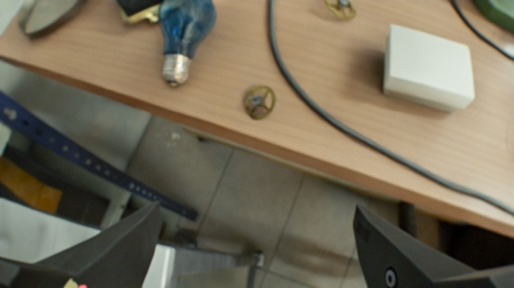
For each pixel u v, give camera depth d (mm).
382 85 285
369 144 263
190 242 1184
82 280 71
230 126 291
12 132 739
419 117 269
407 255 80
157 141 1417
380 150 259
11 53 386
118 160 1318
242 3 342
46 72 373
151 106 322
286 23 324
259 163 1321
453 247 1023
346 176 284
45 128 433
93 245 85
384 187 270
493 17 288
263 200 1266
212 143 1379
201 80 312
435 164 252
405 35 256
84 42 360
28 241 274
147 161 1390
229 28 331
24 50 381
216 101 301
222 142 1224
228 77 309
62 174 747
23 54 378
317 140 275
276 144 280
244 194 1284
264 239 1211
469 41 291
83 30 369
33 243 272
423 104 271
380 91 283
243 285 1158
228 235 1235
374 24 311
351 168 263
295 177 1281
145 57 333
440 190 244
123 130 1289
